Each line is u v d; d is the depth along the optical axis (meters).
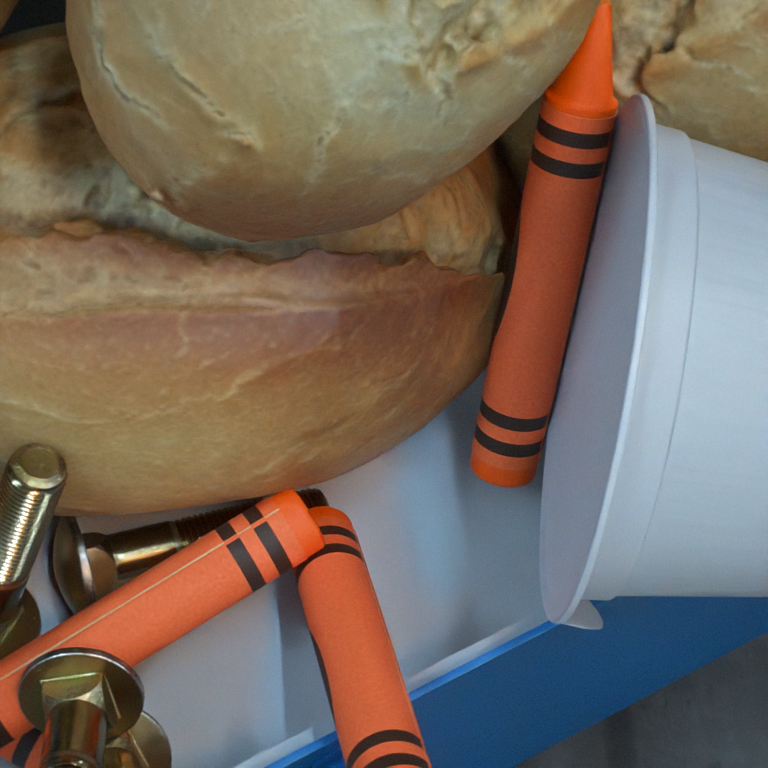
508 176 0.413
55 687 0.372
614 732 0.555
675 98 0.381
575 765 0.551
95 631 0.383
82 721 0.365
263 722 0.410
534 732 0.508
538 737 0.521
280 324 0.363
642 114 0.350
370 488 0.429
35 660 0.373
